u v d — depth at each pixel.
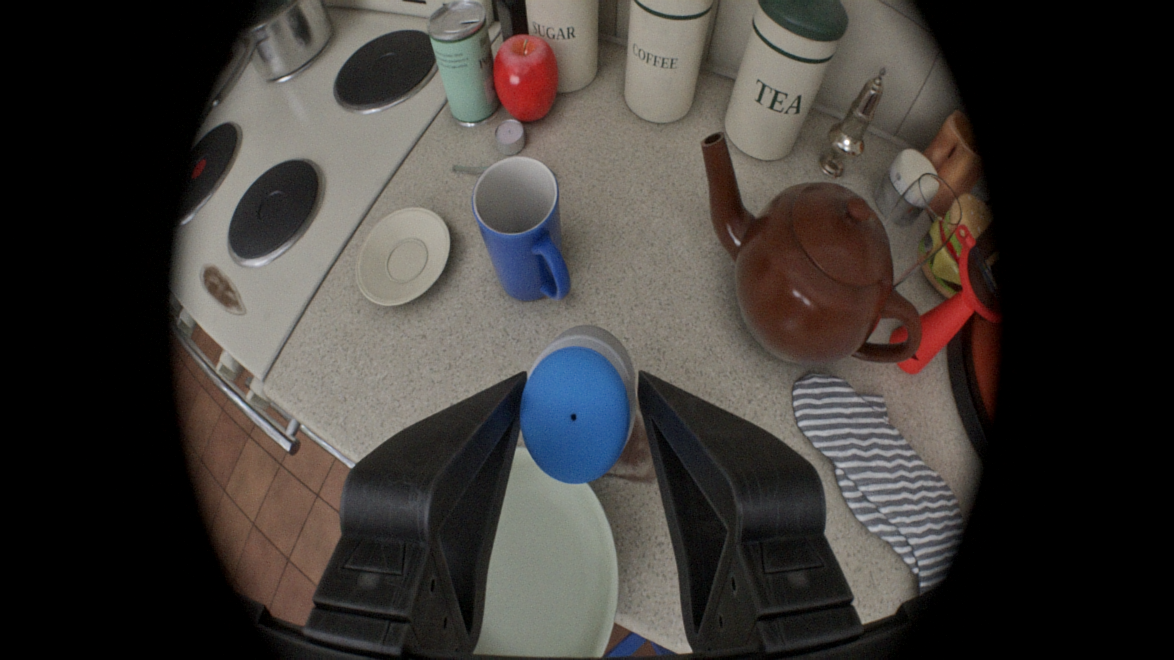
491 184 0.347
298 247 0.435
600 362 0.122
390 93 0.537
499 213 0.376
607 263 0.410
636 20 0.418
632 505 0.313
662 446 0.120
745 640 0.061
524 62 0.430
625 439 0.123
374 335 0.378
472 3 0.437
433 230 0.414
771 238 0.297
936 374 0.352
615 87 0.530
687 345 0.370
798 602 0.058
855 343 0.288
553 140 0.487
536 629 0.268
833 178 0.459
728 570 0.071
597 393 0.120
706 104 0.515
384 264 0.405
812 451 0.327
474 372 0.362
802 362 0.317
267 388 0.356
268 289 0.411
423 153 0.483
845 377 0.354
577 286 0.399
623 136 0.489
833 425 0.322
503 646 0.263
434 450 0.081
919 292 0.392
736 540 0.068
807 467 0.071
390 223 0.417
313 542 1.097
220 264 0.429
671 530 0.108
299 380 0.359
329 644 0.053
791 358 0.320
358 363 0.366
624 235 0.425
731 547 0.070
